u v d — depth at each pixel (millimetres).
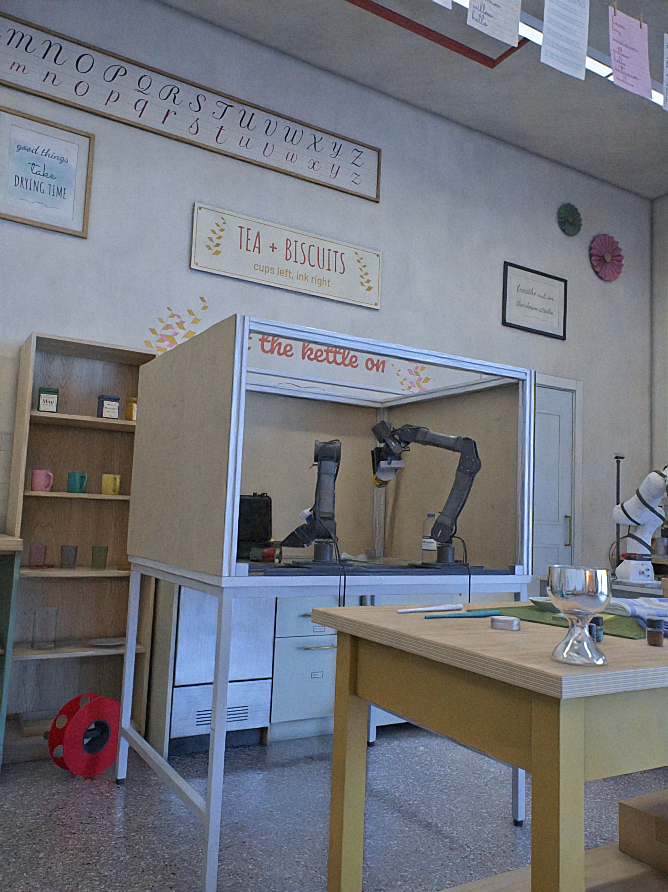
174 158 3827
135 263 3684
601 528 5330
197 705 3127
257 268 4010
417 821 2550
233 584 2051
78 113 3589
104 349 3300
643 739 1065
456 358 2525
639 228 5771
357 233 4391
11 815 2475
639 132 4890
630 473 5534
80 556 3439
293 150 4188
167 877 2097
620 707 1045
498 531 2814
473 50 3982
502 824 2560
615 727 1037
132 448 3596
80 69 3598
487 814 2640
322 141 4293
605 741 1025
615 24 2607
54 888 2019
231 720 3200
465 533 2977
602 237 5500
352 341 2319
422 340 4594
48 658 3341
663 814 1659
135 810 2546
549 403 5144
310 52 4187
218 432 2141
